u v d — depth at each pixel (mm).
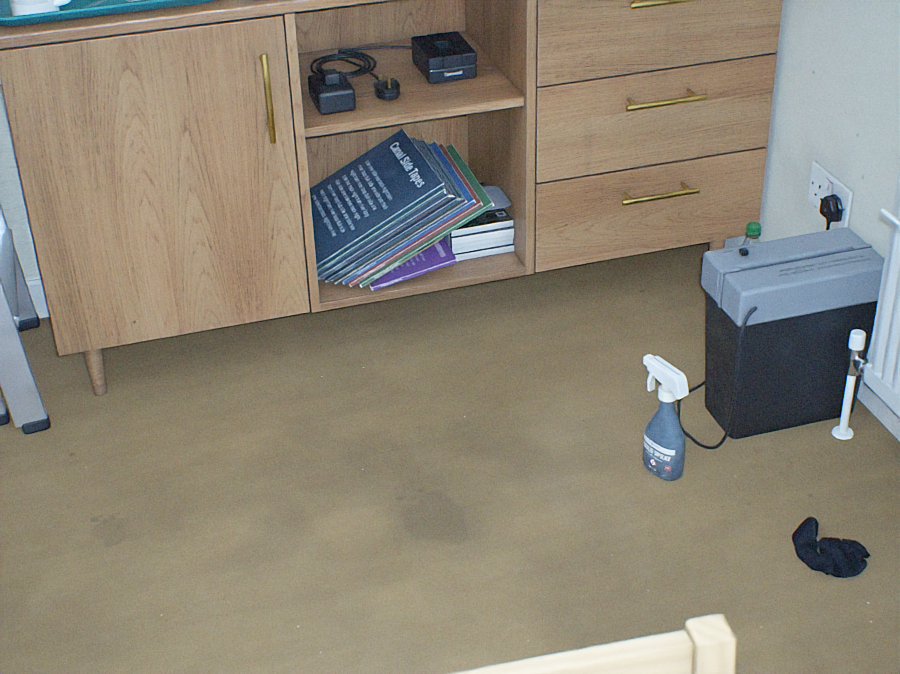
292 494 2532
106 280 2621
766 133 2888
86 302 2632
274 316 2768
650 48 2707
